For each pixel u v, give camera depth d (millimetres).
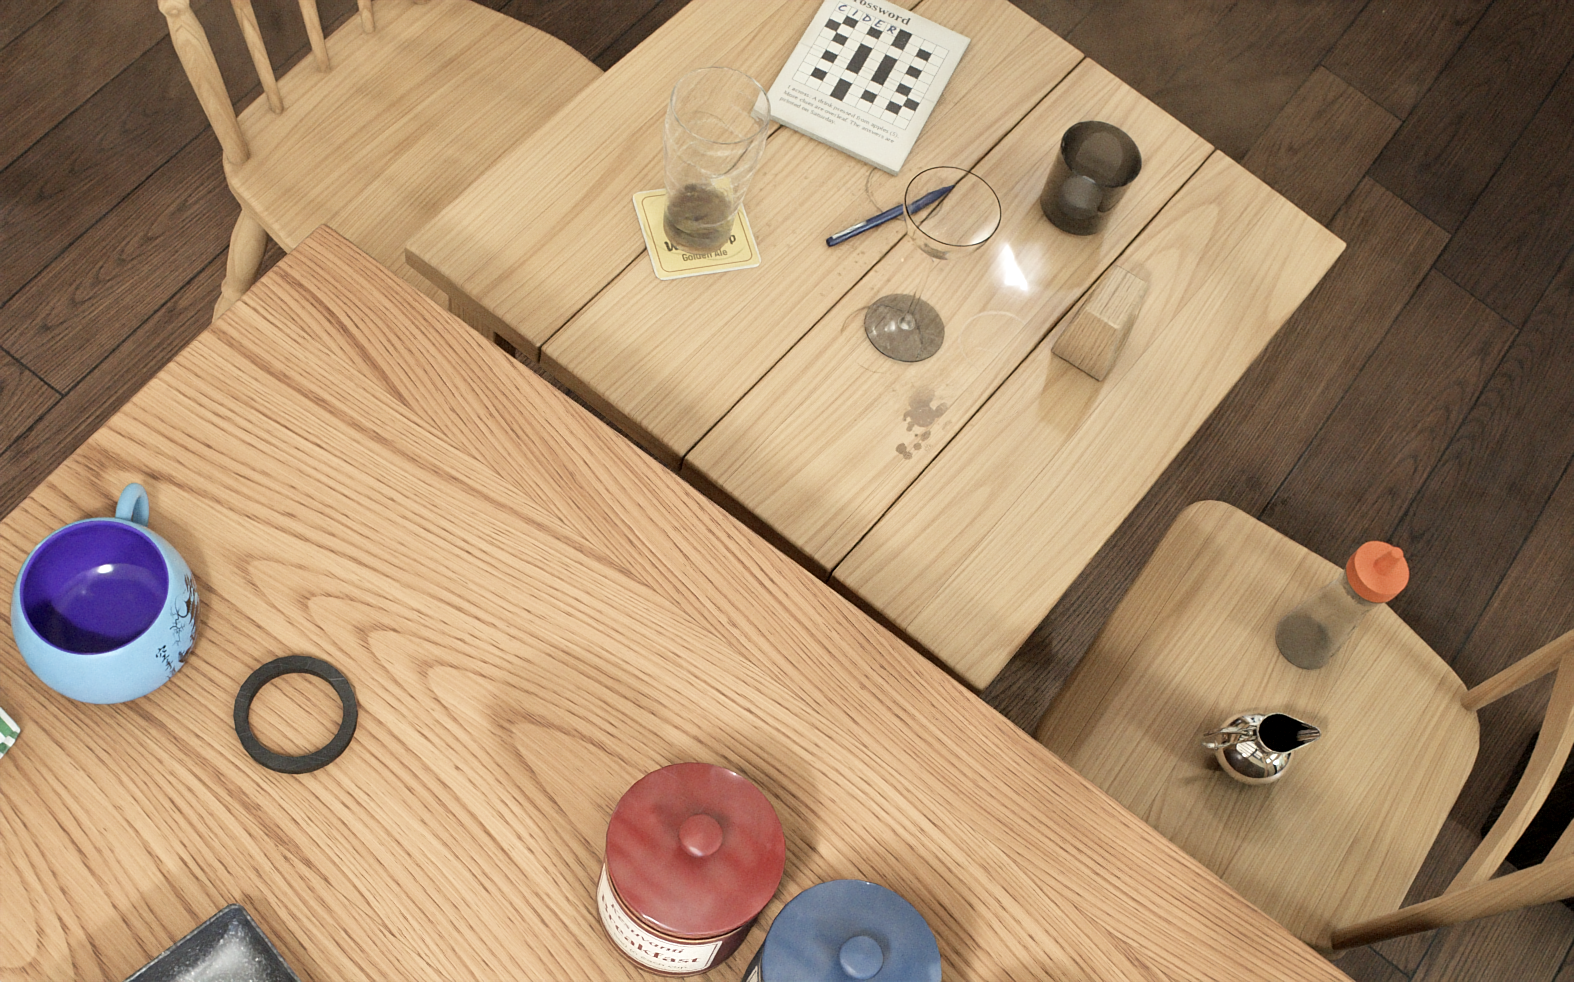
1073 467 1460
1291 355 2441
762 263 1492
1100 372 1481
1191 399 1499
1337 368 2444
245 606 1051
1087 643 2244
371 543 1075
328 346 1118
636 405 1429
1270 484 2362
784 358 1462
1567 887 1304
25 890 978
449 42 1887
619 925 956
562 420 1119
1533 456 2439
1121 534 2305
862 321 1484
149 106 2356
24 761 1003
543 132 1513
